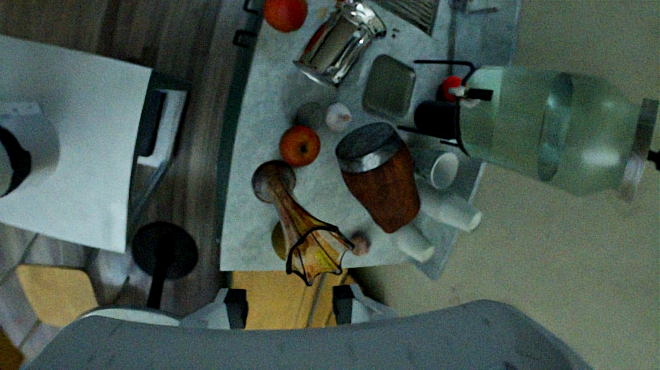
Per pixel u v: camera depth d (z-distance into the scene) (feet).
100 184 1.313
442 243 2.024
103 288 3.861
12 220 1.026
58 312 2.307
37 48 0.831
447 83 1.618
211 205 4.347
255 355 0.236
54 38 2.217
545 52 1.338
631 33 0.752
